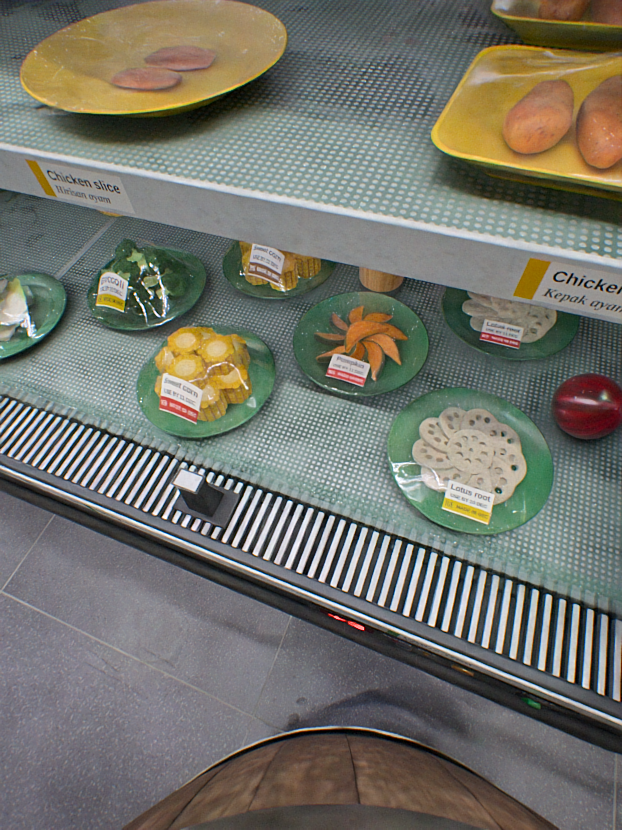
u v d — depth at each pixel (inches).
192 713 31.12
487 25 15.97
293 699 31.25
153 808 13.54
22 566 37.19
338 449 21.29
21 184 13.52
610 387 18.86
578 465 20.24
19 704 31.95
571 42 14.30
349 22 16.78
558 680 14.65
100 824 28.25
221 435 22.03
